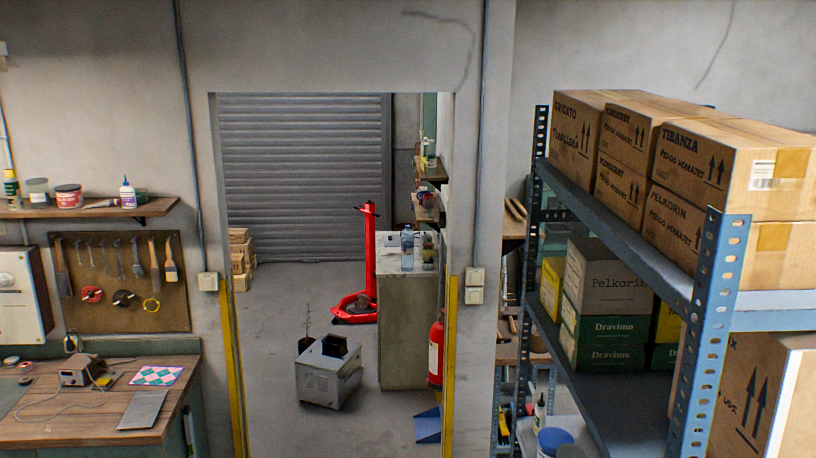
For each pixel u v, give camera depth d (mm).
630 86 4250
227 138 6103
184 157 2774
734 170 863
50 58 2606
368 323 5241
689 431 903
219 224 2884
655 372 1474
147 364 2985
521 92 4219
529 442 1919
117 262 2865
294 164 6222
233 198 6288
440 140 4322
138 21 2579
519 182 4426
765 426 988
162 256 2901
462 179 2883
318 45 2652
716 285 828
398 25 2645
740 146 862
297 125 6106
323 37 2643
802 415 965
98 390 2778
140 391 2747
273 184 6267
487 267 3036
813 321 877
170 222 2867
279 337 5007
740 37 4187
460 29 2666
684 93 4288
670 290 946
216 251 2926
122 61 2626
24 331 2846
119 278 2890
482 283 3019
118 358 3034
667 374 1466
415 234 4721
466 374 3226
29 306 2808
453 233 2968
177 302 2981
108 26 2579
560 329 1592
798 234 898
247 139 6117
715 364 868
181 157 2773
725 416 1098
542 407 1924
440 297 3927
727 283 828
